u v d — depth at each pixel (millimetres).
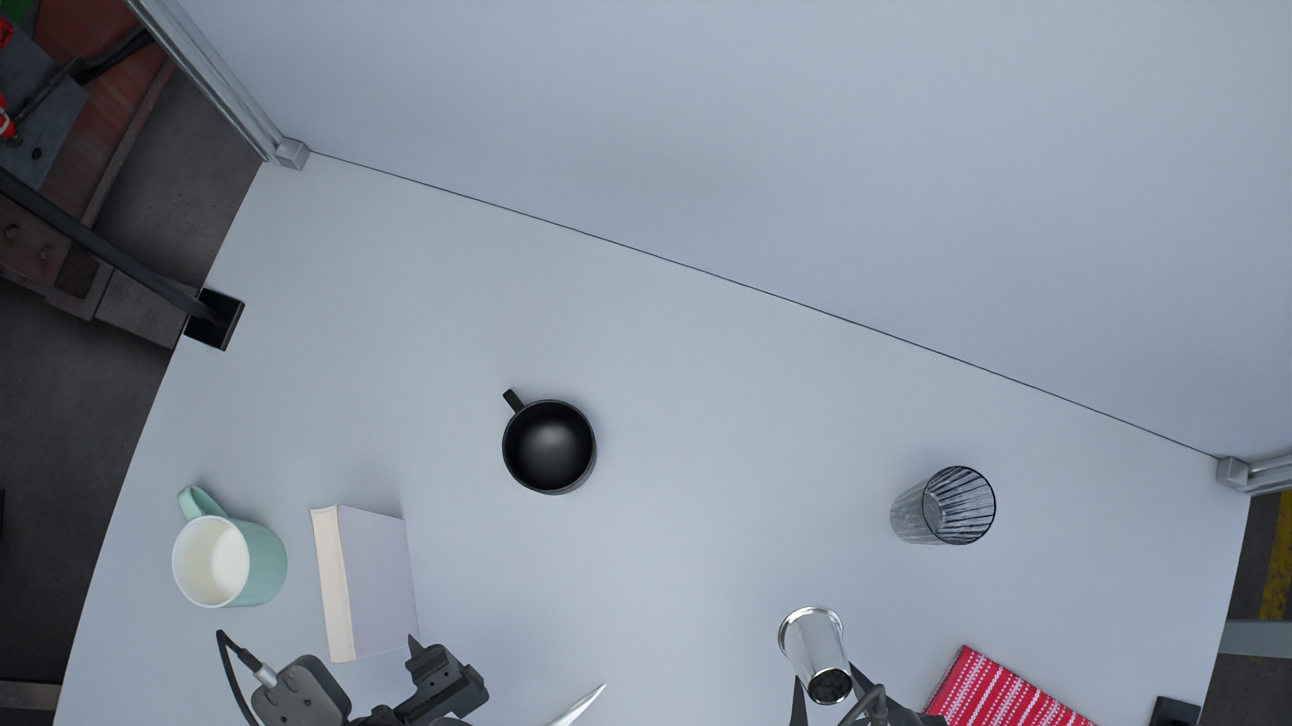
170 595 829
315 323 896
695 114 606
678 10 491
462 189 912
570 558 847
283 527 848
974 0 393
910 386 888
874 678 823
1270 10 307
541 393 882
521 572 843
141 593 829
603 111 646
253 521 849
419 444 869
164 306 1626
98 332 1664
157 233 1715
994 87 454
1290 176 404
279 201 927
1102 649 829
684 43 523
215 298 889
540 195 857
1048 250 606
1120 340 699
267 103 836
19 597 1533
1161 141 434
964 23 413
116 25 1395
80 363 1649
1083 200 525
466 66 640
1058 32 390
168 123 1776
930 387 888
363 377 884
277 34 671
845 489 864
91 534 1569
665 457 869
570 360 890
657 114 624
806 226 722
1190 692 817
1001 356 841
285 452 865
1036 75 429
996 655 828
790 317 902
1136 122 429
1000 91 455
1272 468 804
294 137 913
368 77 709
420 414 876
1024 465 871
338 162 938
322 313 898
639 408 880
